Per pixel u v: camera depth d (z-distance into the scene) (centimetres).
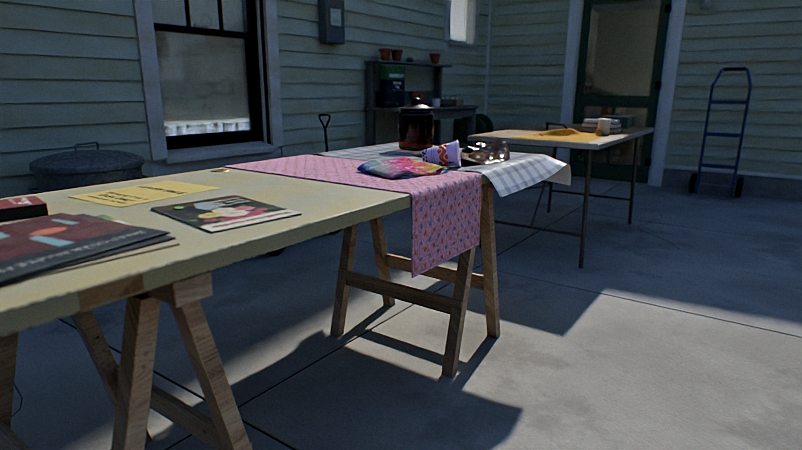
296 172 163.2
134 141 303.3
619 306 253.1
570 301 258.6
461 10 597.4
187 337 97.8
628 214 437.7
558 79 602.1
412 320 236.4
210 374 101.0
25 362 198.4
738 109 508.9
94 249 83.5
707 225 404.3
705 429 162.2
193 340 96.8
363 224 400.1
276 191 136.0
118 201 122.8
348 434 158.7
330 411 169.9
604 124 317.1
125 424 88.7
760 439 157.8
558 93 605.0
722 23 502.0
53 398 175.8
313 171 165.4
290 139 401.8
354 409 171.0
